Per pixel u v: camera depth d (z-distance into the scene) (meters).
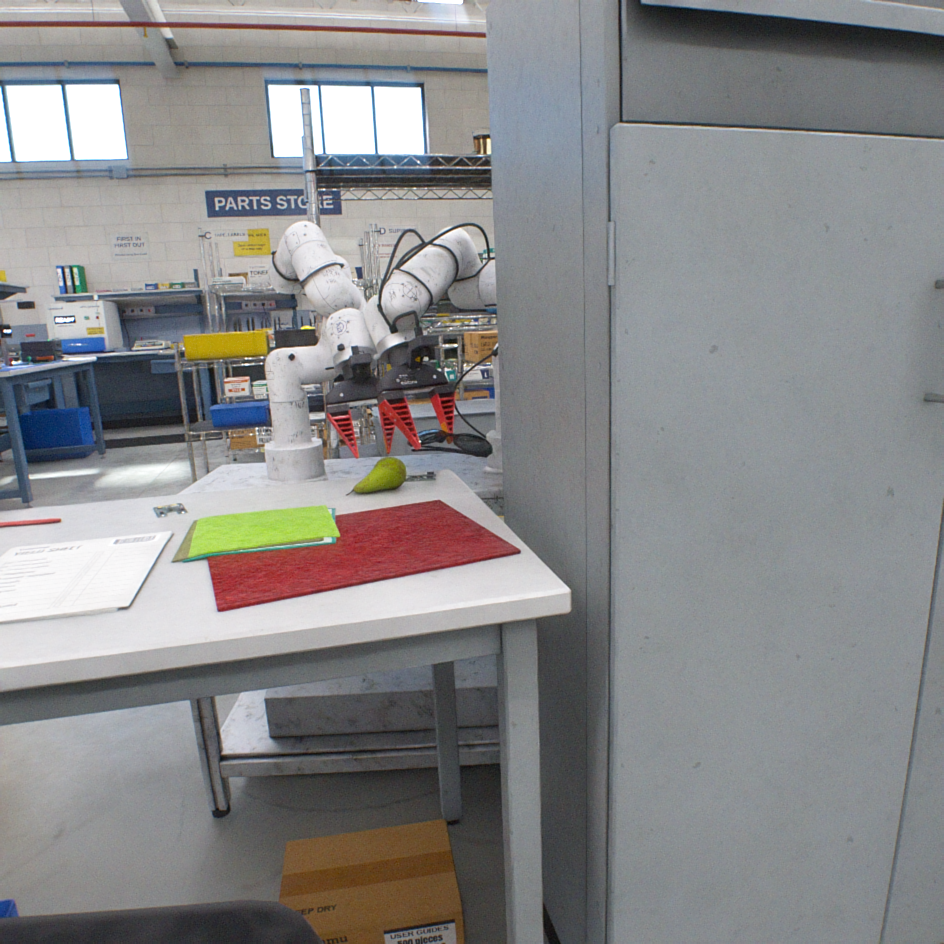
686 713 0.803
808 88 0.691
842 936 0.963
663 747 0.806
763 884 0.898
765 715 0.833
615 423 0.707
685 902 0.870
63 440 5.888
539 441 0.946
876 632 0.848
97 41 6.880
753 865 0.885
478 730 1.516
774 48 0.673
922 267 0.751
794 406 0.748
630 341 0.686
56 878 1.312
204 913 0.665
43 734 1.809
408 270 1.091
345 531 0.948
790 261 0.710
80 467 5.537
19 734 1.811
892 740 0.898
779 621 0.807
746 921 0.906
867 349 0.756
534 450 0.972
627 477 0.718
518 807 0.809
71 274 7.007
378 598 0.724
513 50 0.891
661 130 0.648
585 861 0.919
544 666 1.023
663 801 0.824
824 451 0.771
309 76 7.435
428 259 1.116
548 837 1.089
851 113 0.708
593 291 0.723
